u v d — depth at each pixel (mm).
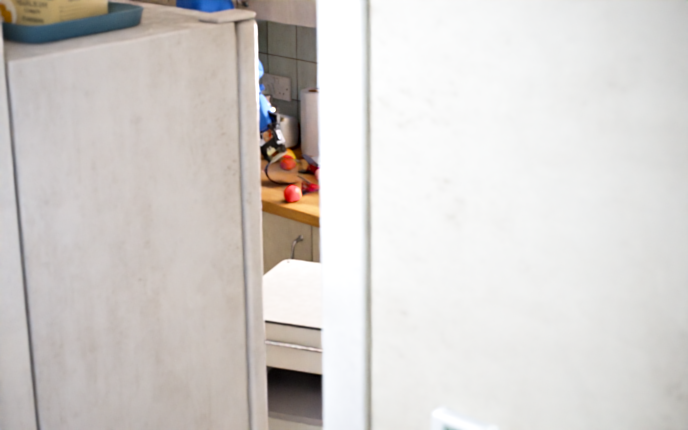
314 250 4225
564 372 1415
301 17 4391
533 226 1399
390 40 1477
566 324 1399
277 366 3504
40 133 2356
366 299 1588
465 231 1466
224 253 2745
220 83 2639
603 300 1358
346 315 1610
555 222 1378
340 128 1543
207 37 2590
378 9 1478
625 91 1282
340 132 1544
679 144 1255
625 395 1366
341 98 1530
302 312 3492
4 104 2259
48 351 2470
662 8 1233
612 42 1280
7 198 2296
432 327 1535
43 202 2392
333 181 1571
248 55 2677
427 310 1534
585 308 1377
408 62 1466
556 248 1385
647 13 1245
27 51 2367
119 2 2653
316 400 3614
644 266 1314
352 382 1630
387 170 1526
